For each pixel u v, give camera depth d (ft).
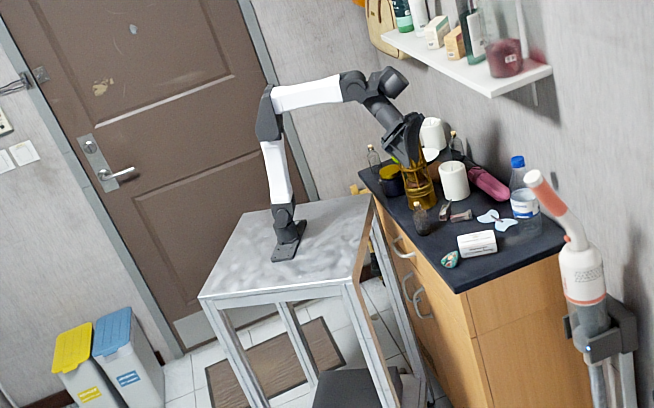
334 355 9.167
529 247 5.230
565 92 4.565
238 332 10.321
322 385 7.593
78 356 8.702
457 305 5.348
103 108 8.396
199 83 8.567
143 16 8.057
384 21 6.864
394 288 7.026
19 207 8.655
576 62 4.284
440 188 6.455
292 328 7.655
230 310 10.133
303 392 8.755
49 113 8.222
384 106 5.324
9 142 8.281
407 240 6.296
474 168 6.240
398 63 8.173
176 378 9.824
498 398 5.742
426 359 8.092
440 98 7.145
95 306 9.529
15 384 9.737
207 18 8.258
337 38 8.758
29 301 9.243
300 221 6.427
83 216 8.920
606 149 4.343
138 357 8.892
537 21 4.559
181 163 8.952
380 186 6.869
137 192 8.971
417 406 7.334
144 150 8.752
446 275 5.234
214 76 8.570
